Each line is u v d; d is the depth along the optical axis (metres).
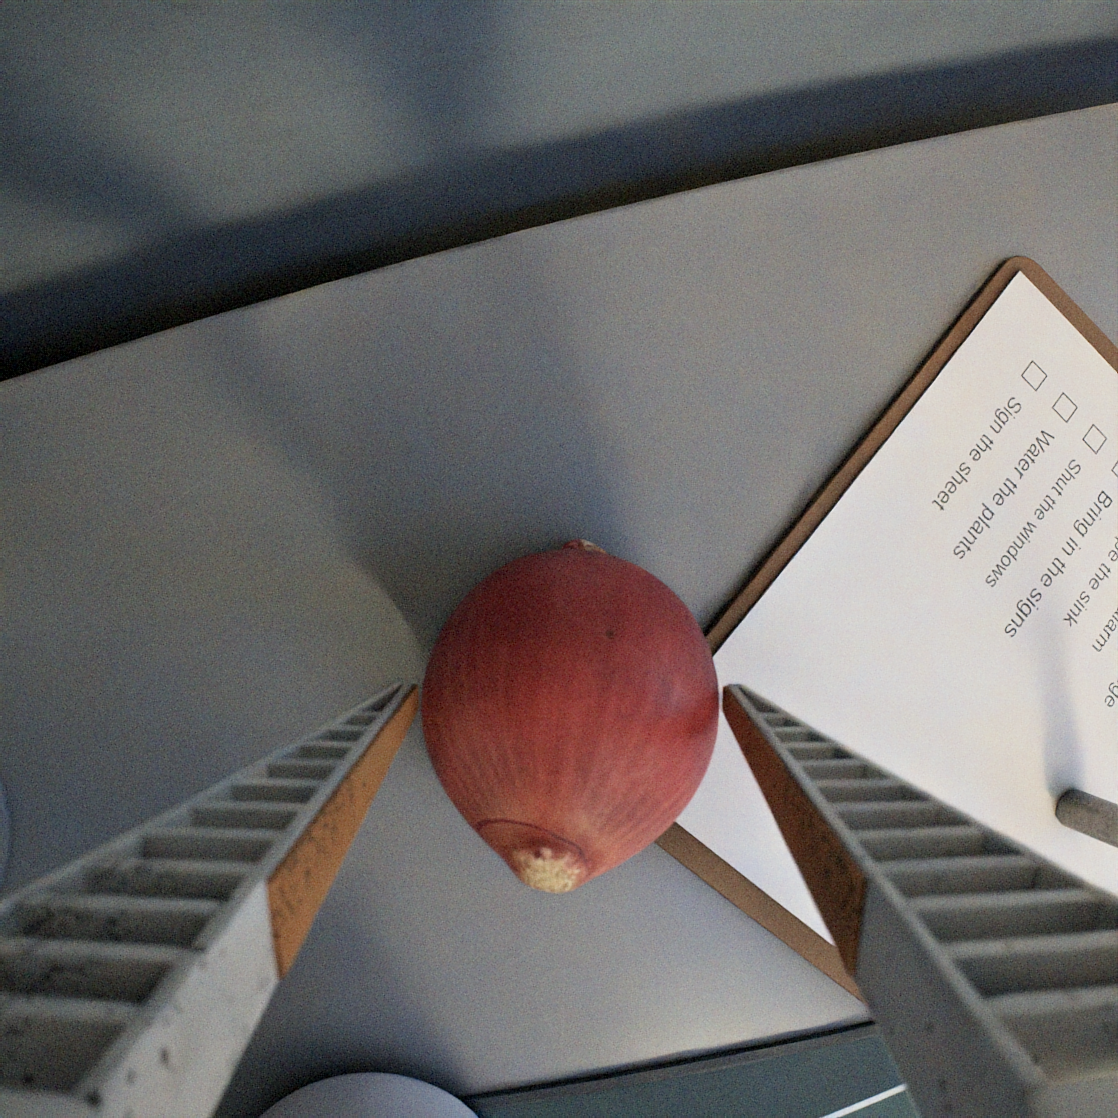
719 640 0.213
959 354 0.225
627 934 0.213
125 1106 0.053
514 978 0.208
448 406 0.206
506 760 0.139
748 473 0.219
